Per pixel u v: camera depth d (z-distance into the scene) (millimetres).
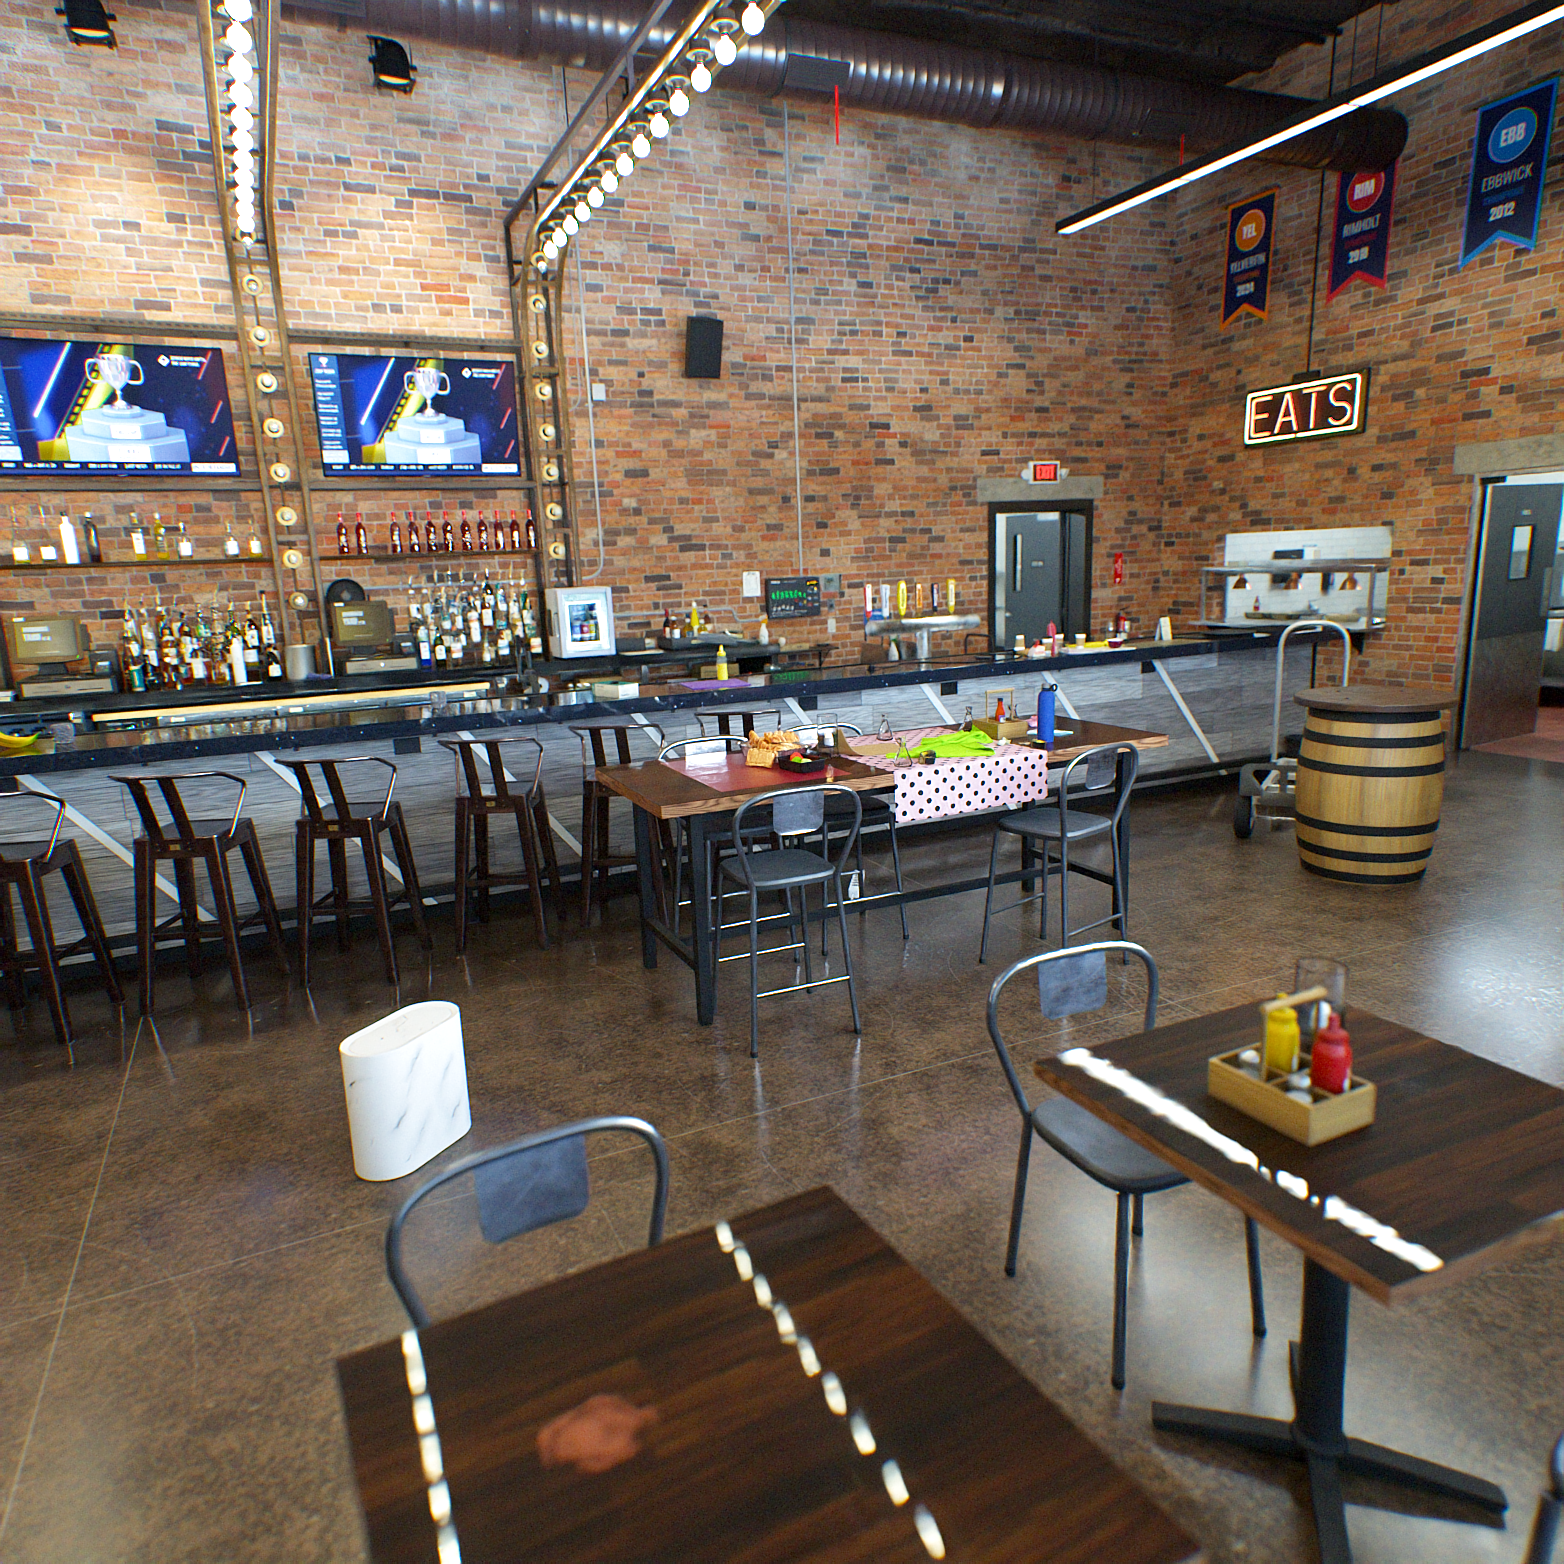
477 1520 1205
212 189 7240
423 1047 3291
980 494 10104
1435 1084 2043
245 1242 2994
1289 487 9696
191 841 4446
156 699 6901
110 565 7070
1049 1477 1226
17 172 6824
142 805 4354
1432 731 5373
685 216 8538
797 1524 1181
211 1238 3021
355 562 7973
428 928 5138
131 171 7050
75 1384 2516
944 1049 3925
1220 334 10167
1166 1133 1905
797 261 8981
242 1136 3550
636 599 8905
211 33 4600
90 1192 3280
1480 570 8376
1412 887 5484
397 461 7675
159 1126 3644
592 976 4752
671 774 4440
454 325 7978
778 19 6332
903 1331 1454
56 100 6844
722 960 4266
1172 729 7569
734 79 6375
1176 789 7692
